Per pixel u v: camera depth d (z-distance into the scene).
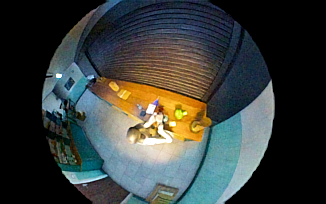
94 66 1.475
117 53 0.891
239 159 0.242
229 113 0.800
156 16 0.280
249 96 0.334
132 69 1.183
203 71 0.673
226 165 0.407
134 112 0.995
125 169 1.173
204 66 0.606
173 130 0.815
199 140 0.703
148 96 1.125
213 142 1.119
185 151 1.358
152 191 0.801
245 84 0.312
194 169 1.058
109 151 1.427
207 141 1.380
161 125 0.657
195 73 0.760
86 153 0.881
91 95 2.892
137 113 0.982
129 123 1.865
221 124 1.090
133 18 0.308
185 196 0.523
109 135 1.691
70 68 1.450
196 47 0.468
